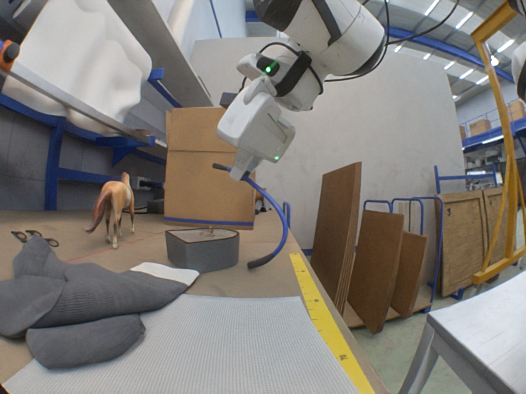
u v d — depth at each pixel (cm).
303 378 8.4
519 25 318.8
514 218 106.2
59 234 28.0
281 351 11.4
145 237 43.2
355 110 194.1
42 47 24.3
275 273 29.0
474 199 154.4
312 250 159.7
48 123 47.1
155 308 14.4
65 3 26.0
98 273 13.2
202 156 68.9
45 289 8.6
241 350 11.4
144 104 125.2
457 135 193.7
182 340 11.5
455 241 140.0
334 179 136.0
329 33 20.5
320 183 182.0
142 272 21.6
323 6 18.8
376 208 178.9
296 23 21.2
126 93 63.6
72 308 6.8
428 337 18.0
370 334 104.7
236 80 196.8
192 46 200.3
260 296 21.3
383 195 181.0
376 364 72.7
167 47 96.2
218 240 29.4
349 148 187.7
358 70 24.6
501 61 561.4
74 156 66.6
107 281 11.9
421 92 200.8
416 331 93.0
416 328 96.4
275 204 30.5
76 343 5.2
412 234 130.8
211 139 69.3
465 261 132.0
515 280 16.6
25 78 19.5
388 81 201.2
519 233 197.4
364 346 92.7
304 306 18.8
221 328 14.1
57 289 9.5
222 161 69.1
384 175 184.1
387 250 115.6
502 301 13.9
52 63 29.0
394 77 202.5
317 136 188.9
